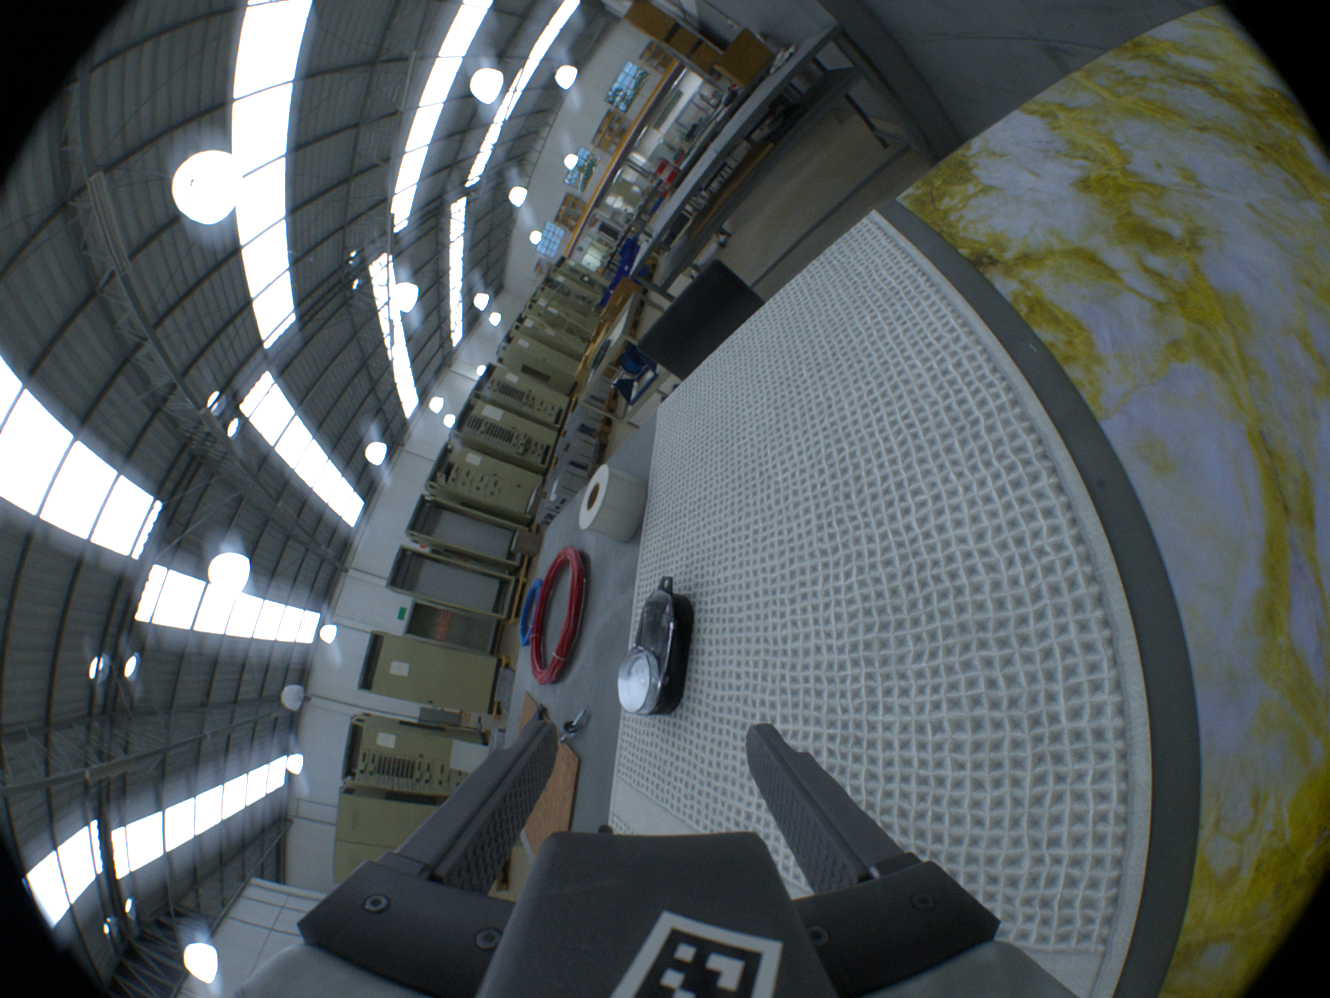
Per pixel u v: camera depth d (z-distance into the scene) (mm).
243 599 5717
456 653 4910
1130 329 75
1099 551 82
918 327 184
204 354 3027
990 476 131
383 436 12608
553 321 8937
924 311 182
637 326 5263
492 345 19283
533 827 435
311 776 7651
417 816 3539
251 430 5244
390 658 4250
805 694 180
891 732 132
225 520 4851
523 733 118
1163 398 63
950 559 138
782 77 840
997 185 136
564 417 7834
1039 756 77
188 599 3737
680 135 12450
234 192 944
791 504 242
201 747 3424
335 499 10112
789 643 203
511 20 3906
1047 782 70
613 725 347
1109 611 74
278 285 4229
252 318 3941
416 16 2005
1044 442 110
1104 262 82
